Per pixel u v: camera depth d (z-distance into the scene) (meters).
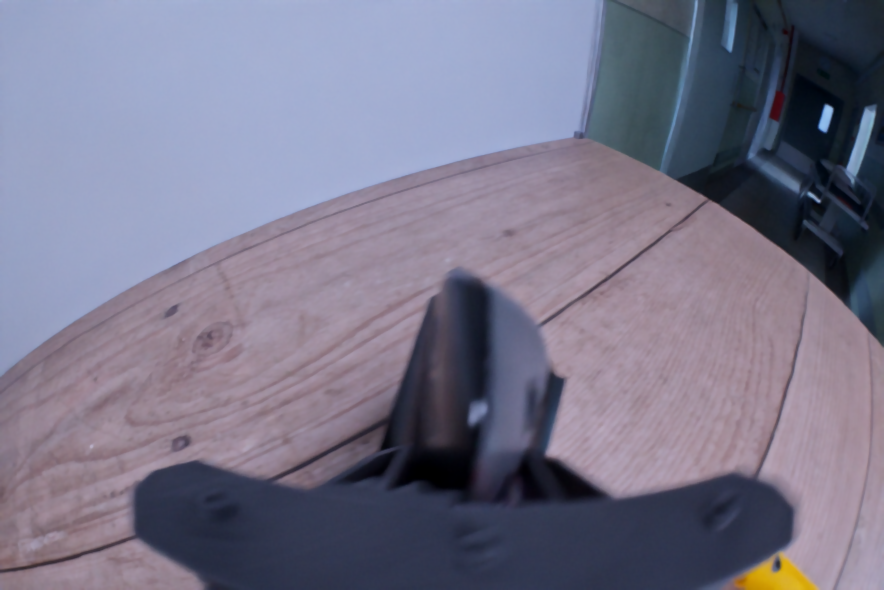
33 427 0.178
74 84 0.168
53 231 0.235
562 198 0.500
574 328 0.311
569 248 0.404
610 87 1.047
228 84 0.308
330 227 0.442
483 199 0.491
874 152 1.175
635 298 0.340
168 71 0.249
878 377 0.197
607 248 0.406
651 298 0.339
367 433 0.239
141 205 0.319
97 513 0.147
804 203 2.175
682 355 0.281
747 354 0.273
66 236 0.254
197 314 0.326
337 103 0.411
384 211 0.468
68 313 0.297
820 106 3.136
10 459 0.130
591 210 0.476
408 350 0.296
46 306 0.262
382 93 0.438
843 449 0.157
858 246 1.370
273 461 0.218
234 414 0.243
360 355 0.292
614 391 0.259
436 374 0.096
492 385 0.078
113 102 0.222
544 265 0.380
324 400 0.259
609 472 0.209
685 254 0.402
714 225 0.468
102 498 0.159
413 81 0.452
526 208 0.474
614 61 0.969
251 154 0.383
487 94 0.539
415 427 0.117
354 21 0.344
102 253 0.307
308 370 0.279
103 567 0.112
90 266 0.300
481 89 0.525
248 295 0.348
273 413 0.247
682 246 0.416
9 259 0.187
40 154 0.175
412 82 0.452
